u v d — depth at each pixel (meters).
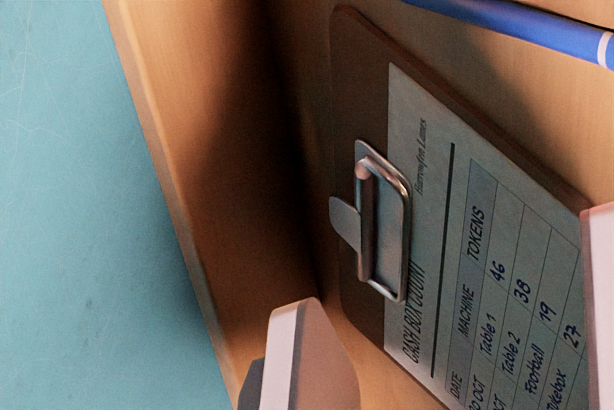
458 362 0.615
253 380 0.195
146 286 0.581
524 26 0.391
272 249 0.627
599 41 0.372
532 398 0.581
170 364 0.633
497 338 0.566
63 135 0.479
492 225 0.501
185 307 0.621
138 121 0.518
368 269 0.603
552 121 0.430
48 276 0.511
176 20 0.473
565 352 0.527
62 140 0.480
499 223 0.496
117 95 0.497
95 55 0.474
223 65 0.515
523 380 0.575
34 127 0.462
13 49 0.433
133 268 0.564
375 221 0.575
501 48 0.423
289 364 0.187
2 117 0.444
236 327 0.630
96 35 0.469
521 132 0.449
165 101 0.491
